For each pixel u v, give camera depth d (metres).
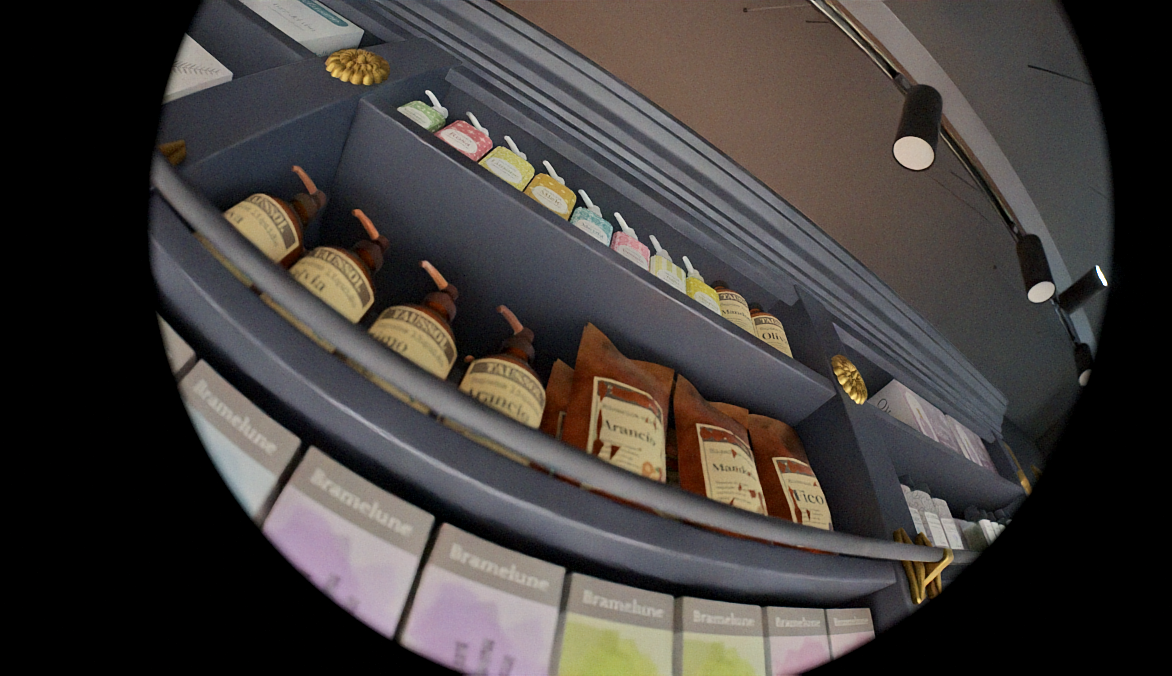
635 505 0.297
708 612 0.246
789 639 0.245
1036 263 1.181
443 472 0.216
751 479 0.385
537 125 0.716
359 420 0.203
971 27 2.146
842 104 2.488
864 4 1.347
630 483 0.225
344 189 0.498
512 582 0.204
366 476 0.237
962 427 0.997
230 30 0.400
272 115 0.315
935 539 0.458
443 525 0.212
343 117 0.432
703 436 0.427
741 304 0.706
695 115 2.598
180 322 0.195
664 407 0.451
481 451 0.238
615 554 0.252
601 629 0.204
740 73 2.465
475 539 0.216
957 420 1.087
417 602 0.161
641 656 0.196
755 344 0.570
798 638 0.248
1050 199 2.593
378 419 0.210
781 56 2.398
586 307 0.549
